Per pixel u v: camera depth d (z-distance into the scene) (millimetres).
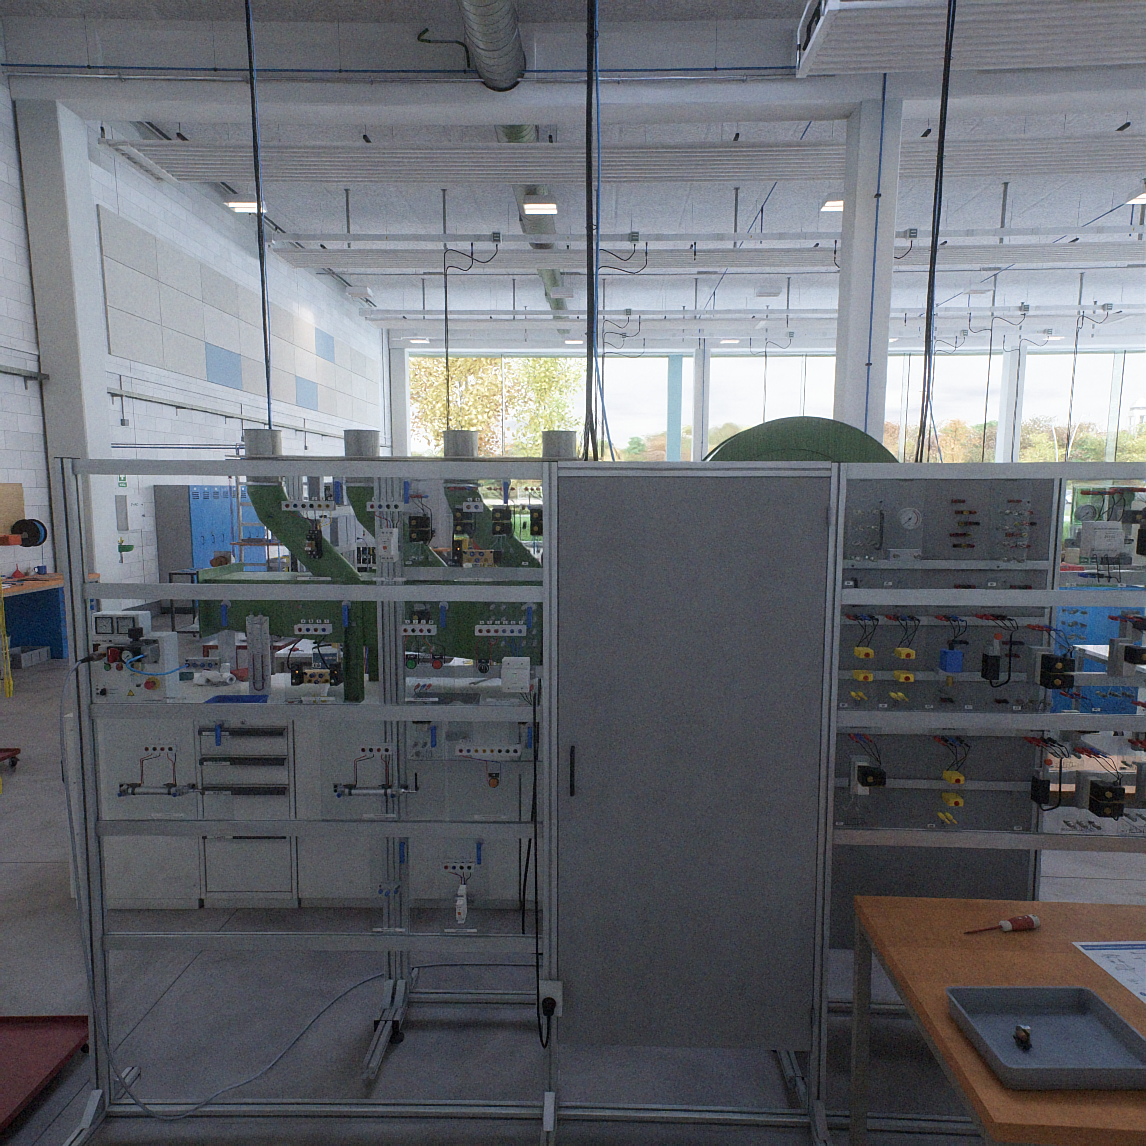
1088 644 5613
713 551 2029
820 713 2069
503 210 13881
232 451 13461
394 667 2578
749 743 2083
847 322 8672
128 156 9570
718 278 18269
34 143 8641
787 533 2019
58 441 8990
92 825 2154
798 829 2105
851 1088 2104
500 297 20138
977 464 2000
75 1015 2627
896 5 6575
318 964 3051
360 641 3589
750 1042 2175
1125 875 3811
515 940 2173
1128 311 22033
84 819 2154
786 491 2007
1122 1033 1529
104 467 2056
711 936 2145
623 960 2159
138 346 10736
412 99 8489
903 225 14696
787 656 2054
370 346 21341
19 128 8629
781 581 2033
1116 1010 1634
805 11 7414
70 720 3366
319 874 3416
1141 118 10665
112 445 10230
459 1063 2535
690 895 2134
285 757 3364
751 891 2128
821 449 3448
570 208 13762
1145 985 1717
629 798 2108
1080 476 1997
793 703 2068
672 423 24987
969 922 1942
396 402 23272
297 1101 2260
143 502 10902
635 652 2063
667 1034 2179
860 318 8622
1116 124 10816
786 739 2079
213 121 8951
